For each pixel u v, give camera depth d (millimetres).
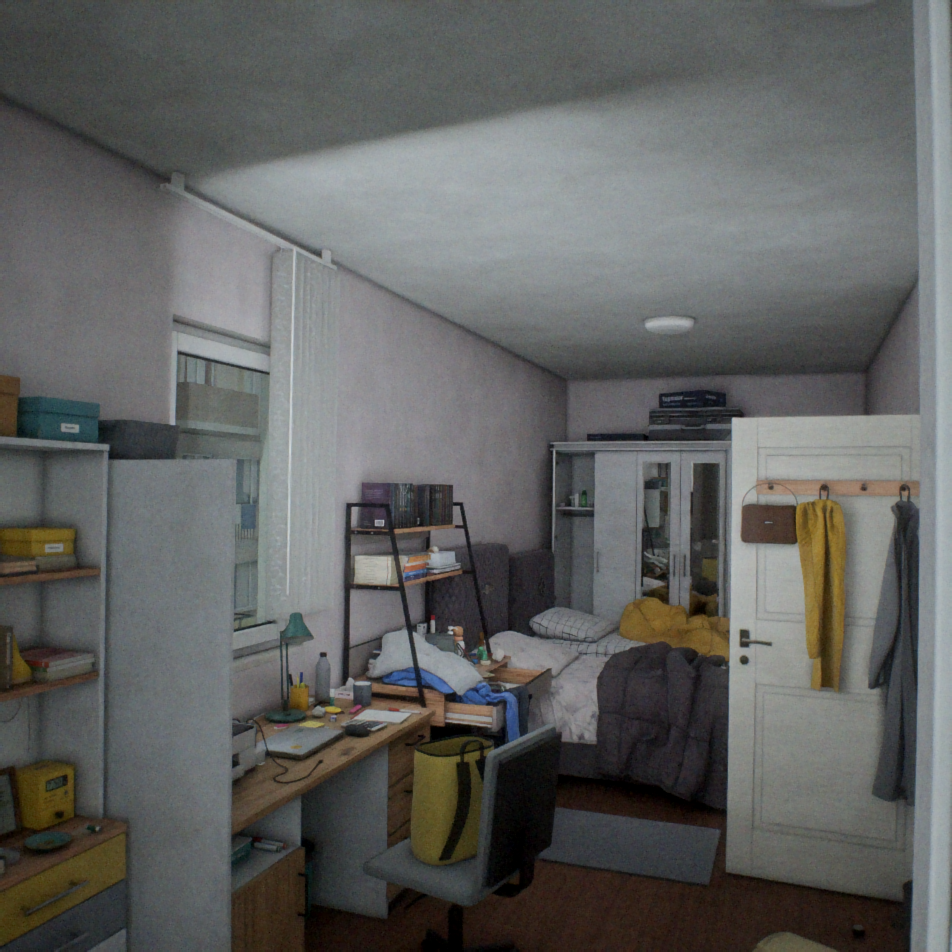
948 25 711
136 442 2582
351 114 2483
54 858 2137
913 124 2462
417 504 4586
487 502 6193
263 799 2564
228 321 3356
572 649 6230
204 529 2379
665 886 3653
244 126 2570
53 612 2469
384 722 3448
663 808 4584
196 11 1936
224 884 2328
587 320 5426
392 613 4745
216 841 2341
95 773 2401
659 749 4644
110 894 2318
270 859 2637
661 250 3836
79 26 1996
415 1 1893
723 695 4532
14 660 2203
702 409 7234
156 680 2424
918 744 767
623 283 4454
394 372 4752
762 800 3722
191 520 2395
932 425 725
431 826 2767
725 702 4510
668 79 2238
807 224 3418
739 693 3775
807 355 6605
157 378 2982
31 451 2456
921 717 756
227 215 3203
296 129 2591
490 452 6248
